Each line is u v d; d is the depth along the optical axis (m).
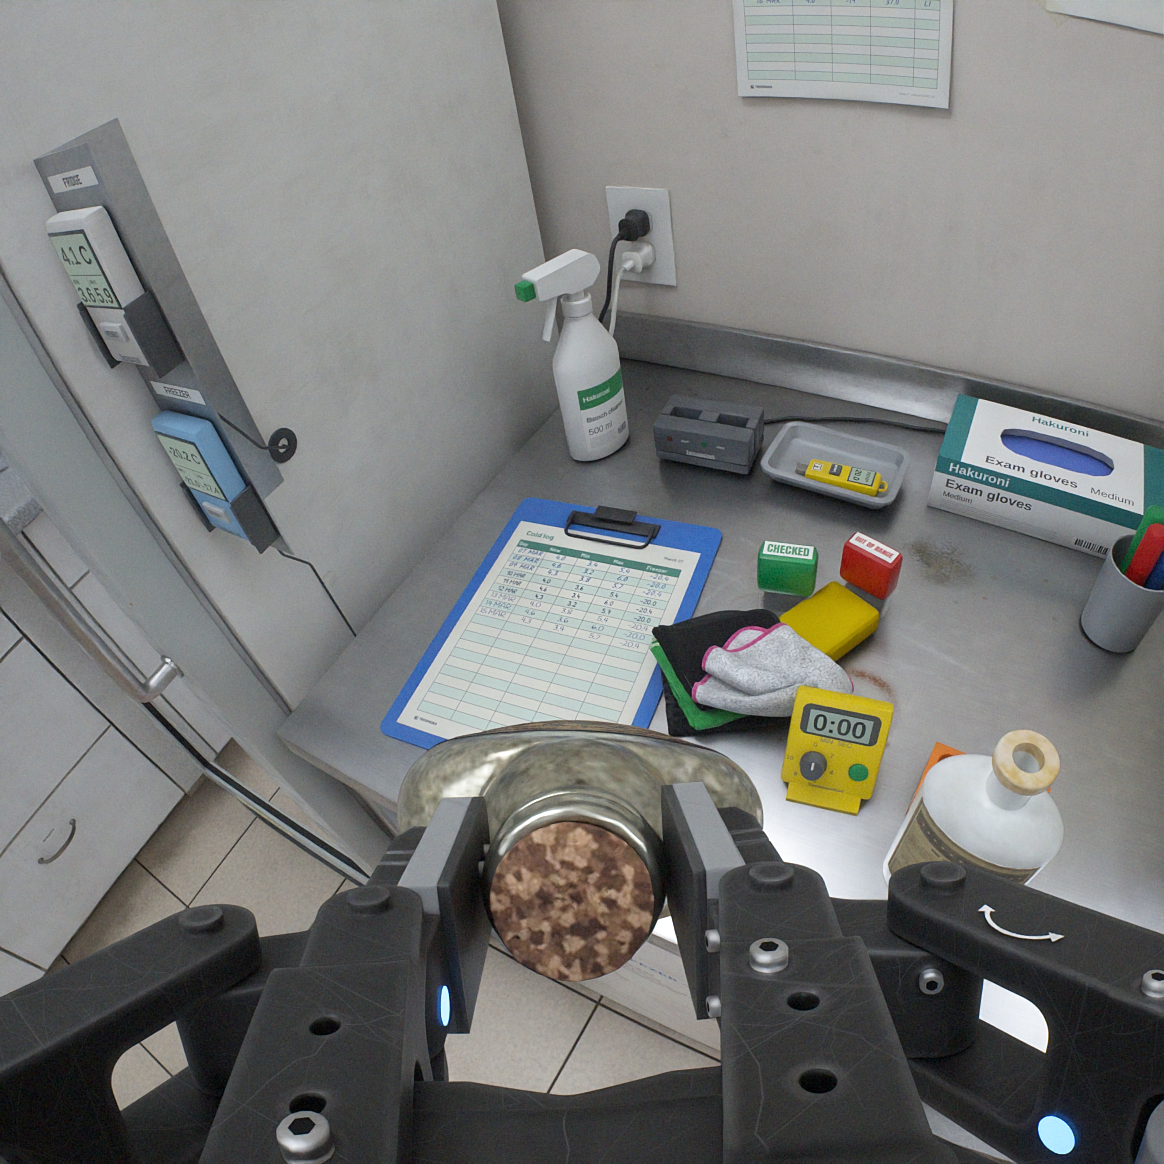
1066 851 0.479
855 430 0.841
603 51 0.717
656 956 0.714
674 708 0.602
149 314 0.408
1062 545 0.678
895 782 0.544
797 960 0.054
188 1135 0.060
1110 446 0.672
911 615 0.650
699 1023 0.927
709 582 0.711
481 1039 1.218
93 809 1.306
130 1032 0.055
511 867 0.095
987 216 0.652
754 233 0.800
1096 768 0.518
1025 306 0.696
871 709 0.503
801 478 0.763
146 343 0.413
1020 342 0.726
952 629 0.633
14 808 1.140
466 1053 1.202
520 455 0.888
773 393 0.911
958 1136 0.885
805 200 0.741
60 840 1.243
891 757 0.559
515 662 0.672
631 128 0.773
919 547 0.705
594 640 0.677
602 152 0.813
